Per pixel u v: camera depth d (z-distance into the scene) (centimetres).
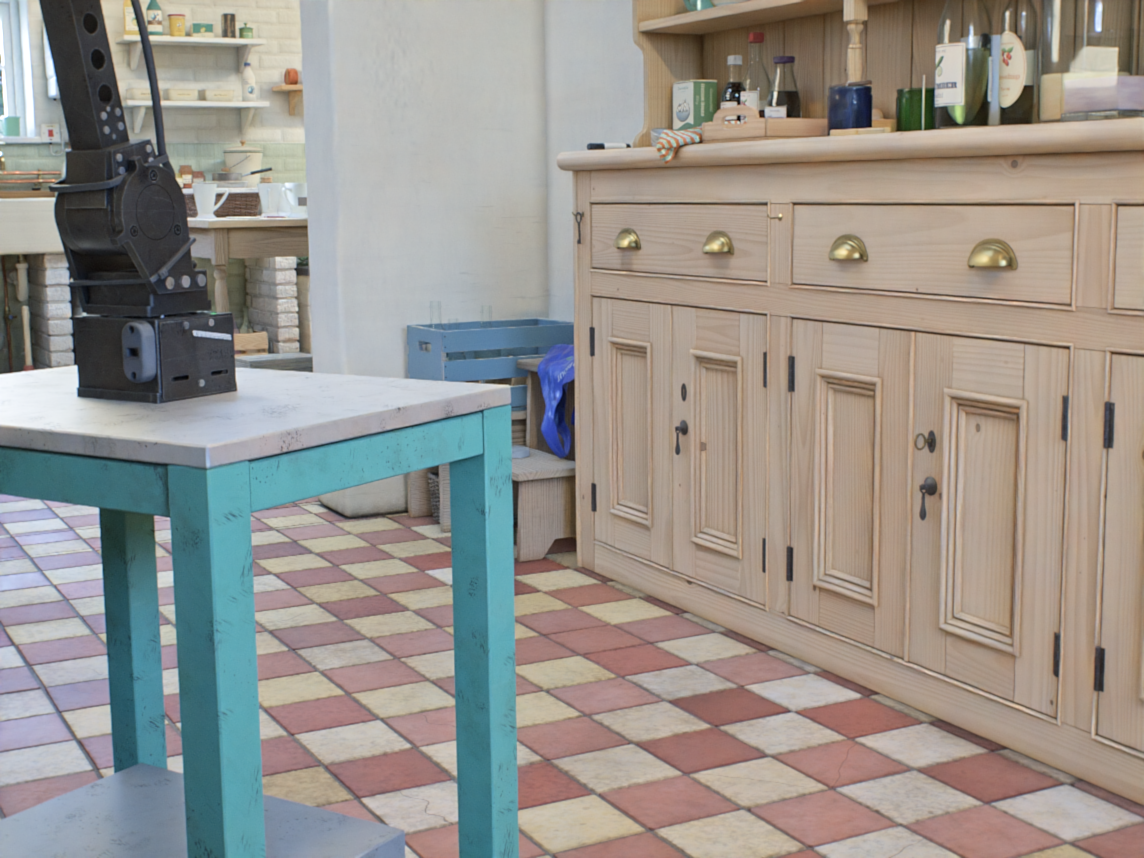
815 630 288.7
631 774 237.4
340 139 411.2
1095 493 225.9
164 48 792.6
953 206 247.1
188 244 127.5
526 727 258.8
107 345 127.3
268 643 309.3
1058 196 227.5
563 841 213.3
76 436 110.5
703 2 346.2
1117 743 226.2
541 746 249.9
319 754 247.6
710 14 328.2
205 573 105.5
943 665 258.1
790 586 294.5
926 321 254.9
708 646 303.2
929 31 294.4
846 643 280.7
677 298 321.4
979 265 239.0
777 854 208.5
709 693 275.0
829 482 282.2
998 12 278.3
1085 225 223.4
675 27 345.0
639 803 226.1
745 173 296.5
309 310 798.0
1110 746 227.3
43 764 244.8
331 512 435.1
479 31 425.5
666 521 332.6
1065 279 227.6
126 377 126.6
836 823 218.2
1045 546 235.5
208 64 803.8
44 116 770.1
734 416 308.5
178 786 148.5
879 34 307.0
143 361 123.7
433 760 244.9
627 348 341.2
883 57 306.5
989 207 240.1
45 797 231.5
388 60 414.6
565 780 235.4
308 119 426.8
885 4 304.7
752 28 344.2
